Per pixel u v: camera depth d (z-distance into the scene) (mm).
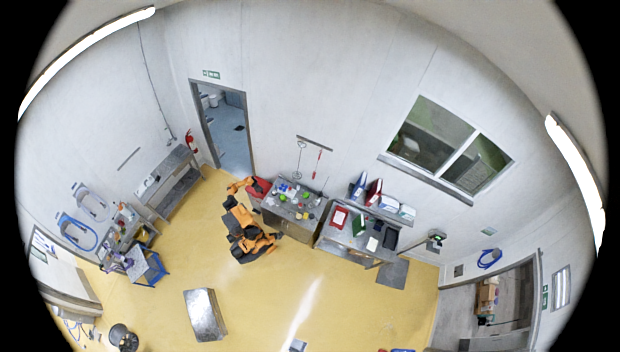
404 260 2812
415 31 805
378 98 1286
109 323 868
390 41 934
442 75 925
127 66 1144
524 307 1505
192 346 1415
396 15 781
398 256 2942
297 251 2793
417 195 1828
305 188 2498
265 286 2347
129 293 1522
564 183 539
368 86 1250
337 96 1422
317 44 1149
